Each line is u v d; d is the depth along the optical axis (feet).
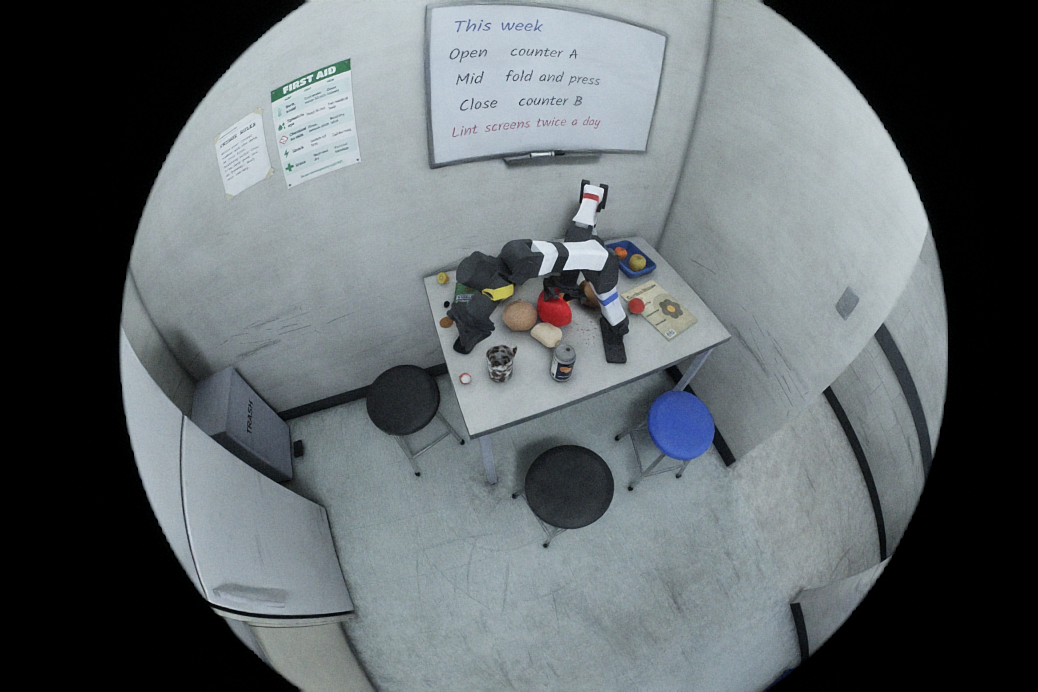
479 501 4.813
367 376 5.380
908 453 2.876
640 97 3.183
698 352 3.822
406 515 4.527
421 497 4.750
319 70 1.618
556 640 3.394
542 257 2.171
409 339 5.158
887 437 3.895
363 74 1.942
